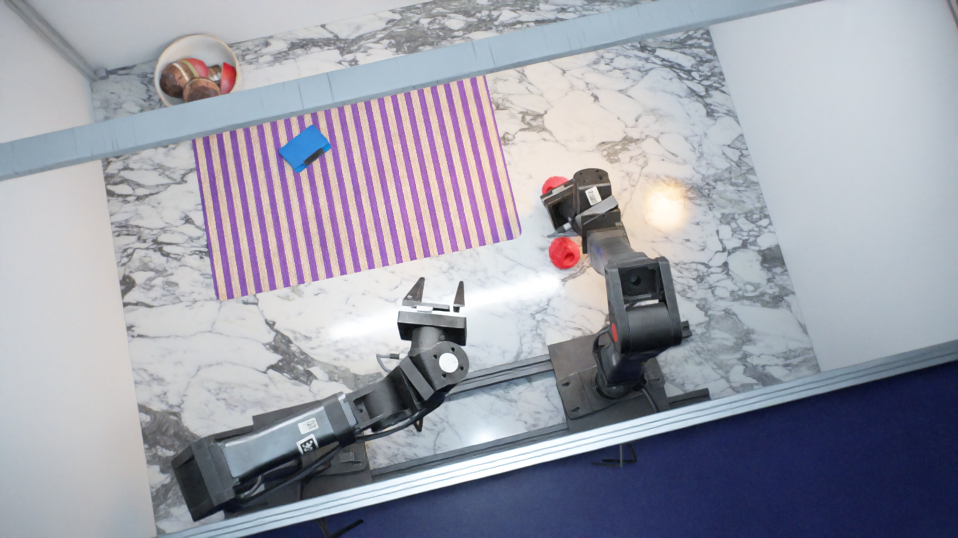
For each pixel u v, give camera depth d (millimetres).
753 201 1615
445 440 1513
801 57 1340
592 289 1575
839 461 2221
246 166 1622
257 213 1601
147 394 1527
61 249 1360
